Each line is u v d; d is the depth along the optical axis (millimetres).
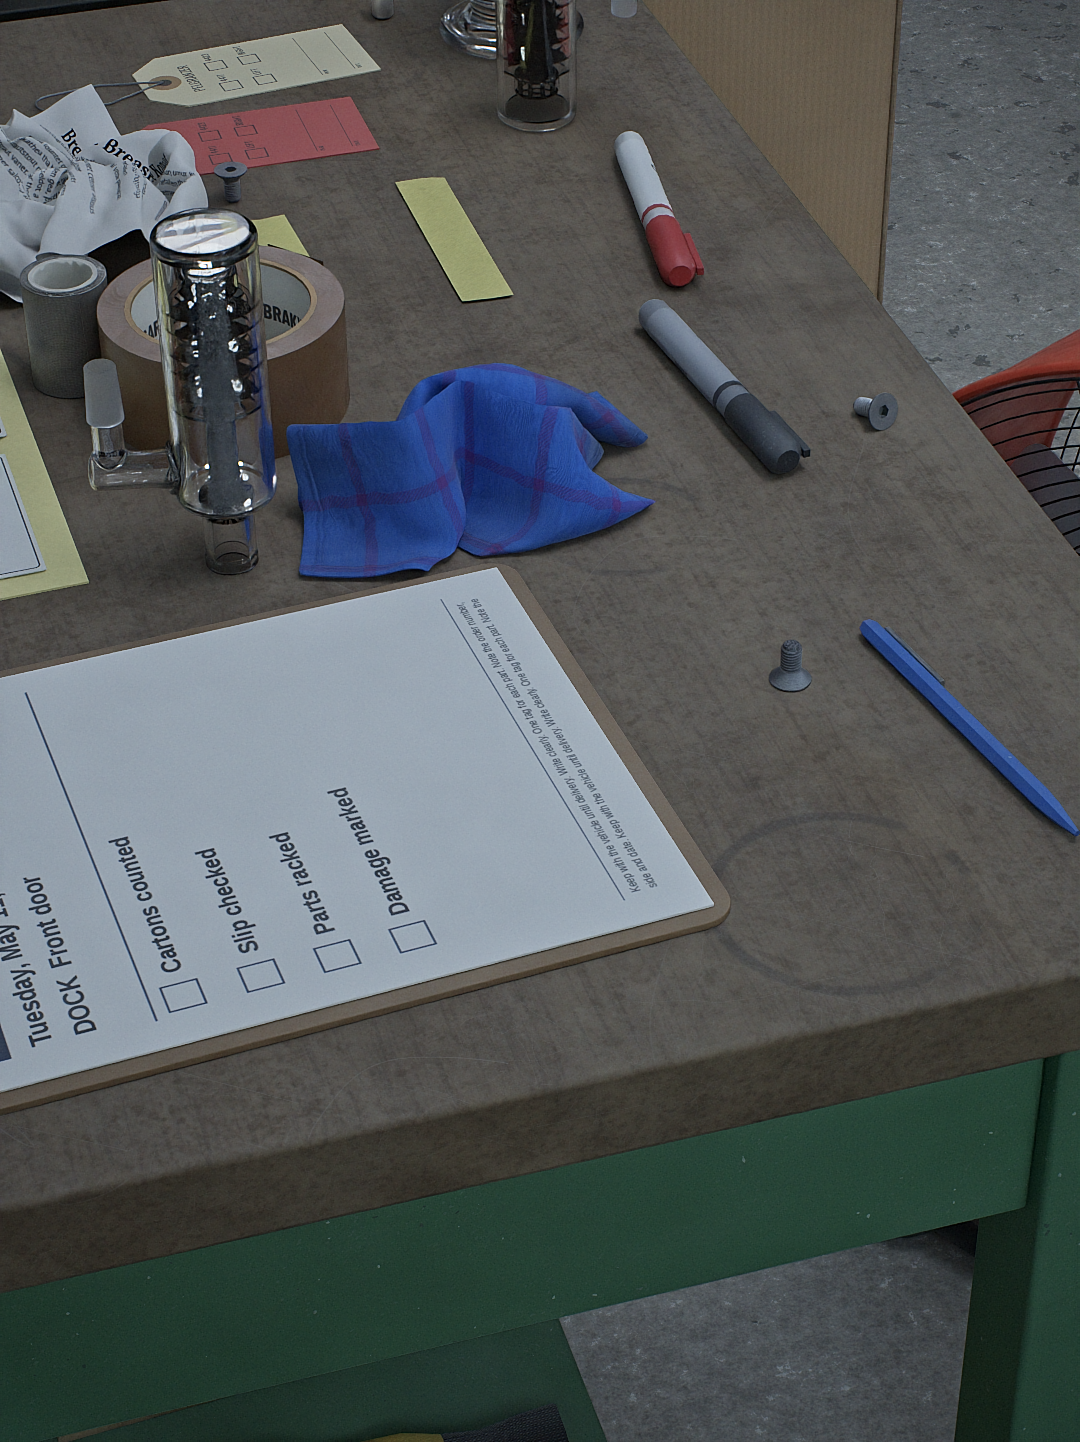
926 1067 997
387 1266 1038
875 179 2950
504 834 1043
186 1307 1021
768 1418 1973
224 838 1043
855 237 2985
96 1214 925
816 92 2877
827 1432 1963
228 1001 977
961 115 3488
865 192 2956
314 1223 1014
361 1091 950
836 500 1217
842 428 1260
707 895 1016
